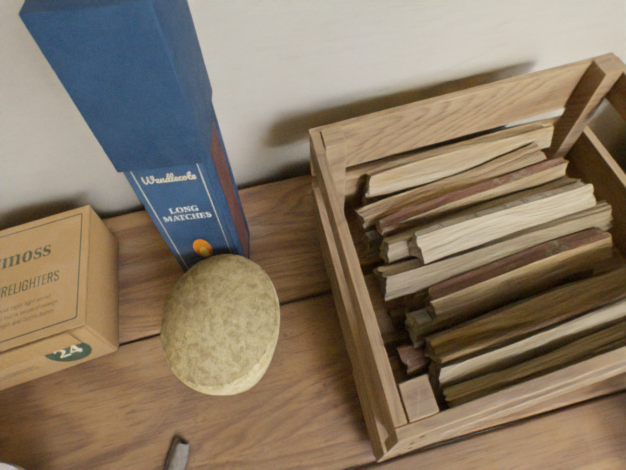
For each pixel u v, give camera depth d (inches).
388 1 14.15
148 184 10.93
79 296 13.58
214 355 11.11
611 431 13.34
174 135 9.57
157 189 11.13
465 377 12.73
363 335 10.48
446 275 13.49
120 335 15.55
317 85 16.25
